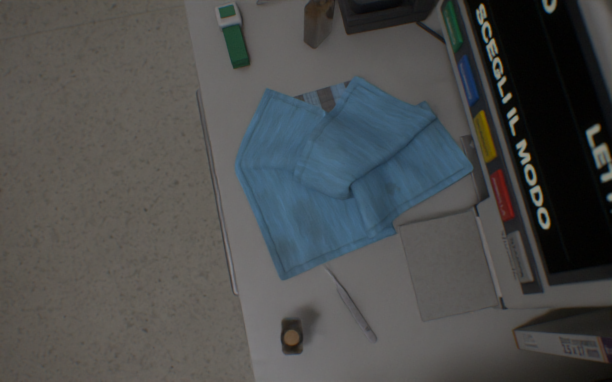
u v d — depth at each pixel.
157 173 1.708
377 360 0.732
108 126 1.738
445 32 0.622
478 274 0.647
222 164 0.785
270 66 0.816
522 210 0.521
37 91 1.760
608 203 0.380
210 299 1.631
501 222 0.576
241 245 0.762
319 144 0.749
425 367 0.731
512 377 0.729
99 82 1.767
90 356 1.596
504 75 0.495
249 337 0.737
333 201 0.769
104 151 1.721
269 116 0.794
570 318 0.722
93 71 1.775
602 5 0.355
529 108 0.462
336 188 0.730
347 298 0.739
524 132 0.479
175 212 1.683
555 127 0.427
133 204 1.687
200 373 1.589
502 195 0.542
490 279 0.646
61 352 1.598
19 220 1.676
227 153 0.789
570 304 0.470
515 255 0.540
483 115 0.553
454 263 0.650
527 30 0.439
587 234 0.414
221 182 0.780
